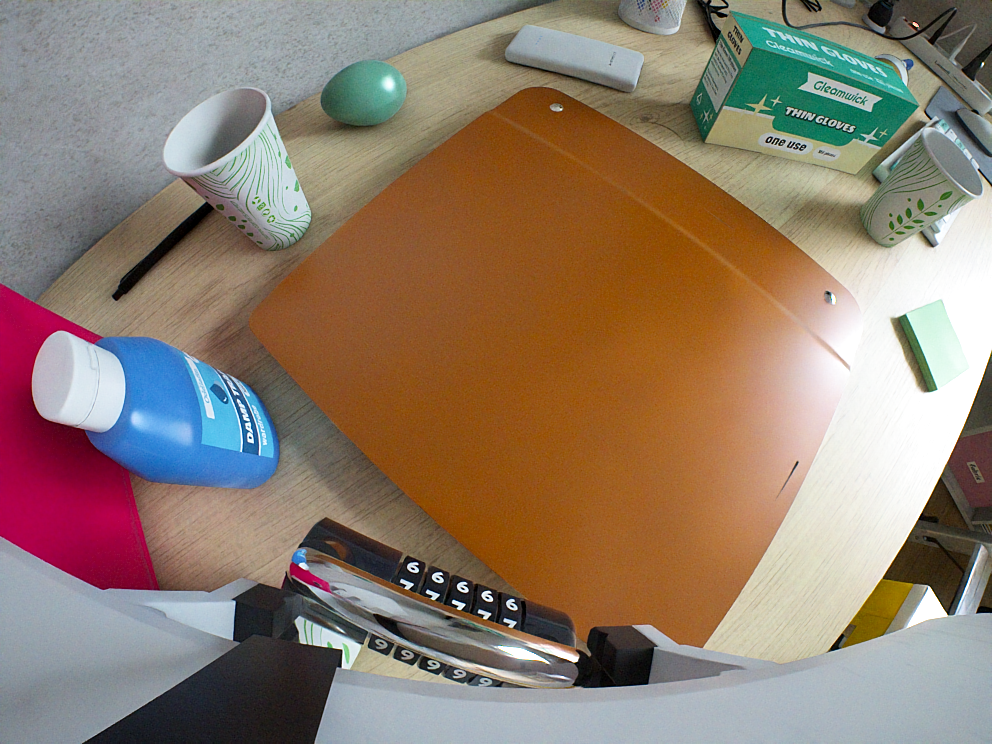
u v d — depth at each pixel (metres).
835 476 0.243
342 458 0.249
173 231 0.295
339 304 0.253
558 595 0.199
